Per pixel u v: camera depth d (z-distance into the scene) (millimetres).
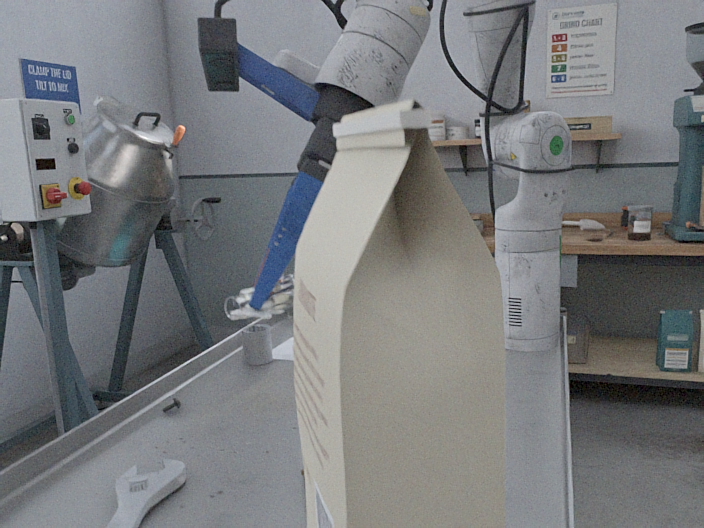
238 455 602
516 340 872
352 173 360
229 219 3598
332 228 344
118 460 601
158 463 592
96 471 582
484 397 325
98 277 3028
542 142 808
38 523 502
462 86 3055
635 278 2979
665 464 2208
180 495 535
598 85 2863
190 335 3806
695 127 2478
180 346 3707
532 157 809
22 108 1542
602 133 2686
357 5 547
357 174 350
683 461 2224
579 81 2884
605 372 2602
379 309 308
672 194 2860
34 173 1574
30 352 2645
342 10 3164
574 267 2542
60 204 1647
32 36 2618
